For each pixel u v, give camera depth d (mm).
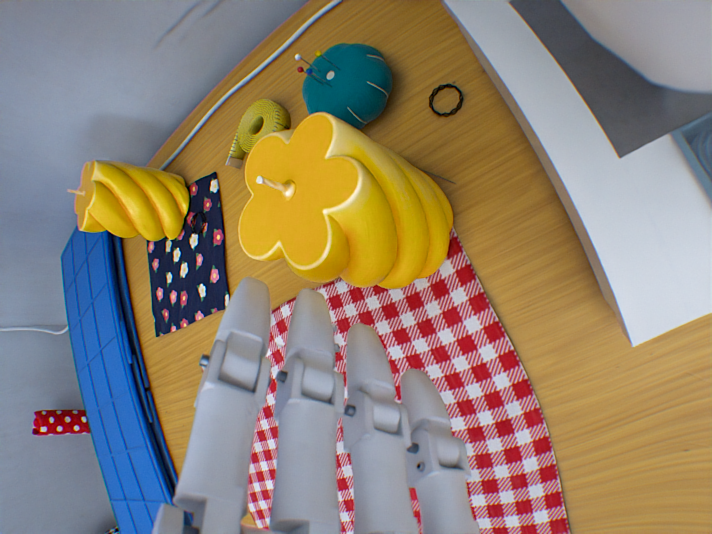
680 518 139
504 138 203
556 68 108
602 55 99
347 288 252
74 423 703
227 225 324
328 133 141
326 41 278
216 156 341
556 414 178
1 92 270
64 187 419
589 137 103
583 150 104
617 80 97
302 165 146
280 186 143
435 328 215
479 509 192
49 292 661
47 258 548
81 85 299
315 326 110
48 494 656
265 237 153
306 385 93
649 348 155
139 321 409
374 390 104
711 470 135
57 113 314
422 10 234
